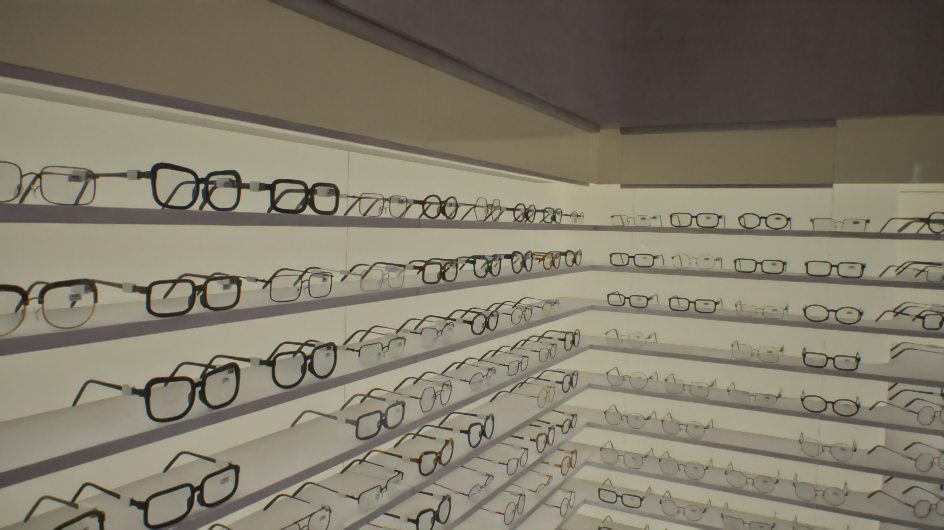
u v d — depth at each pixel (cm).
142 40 72.1
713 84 188.4
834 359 181.4
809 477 199.1
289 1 87.3
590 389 229.2
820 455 186.5
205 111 79.7
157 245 94.0
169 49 75.0
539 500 181.9
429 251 156.9
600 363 227.3
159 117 91.3
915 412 173.8
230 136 104.3
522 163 159.5
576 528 221.3
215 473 84.9
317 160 121.9
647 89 196.8
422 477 130.0
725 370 209.0
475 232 176.3
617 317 224.1
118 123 88.0
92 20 67.2
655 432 204.1
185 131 97.1
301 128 94.0
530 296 210.2
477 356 180.8
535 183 209.3
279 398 93.5
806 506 185.2
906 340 227.4
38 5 62.6
